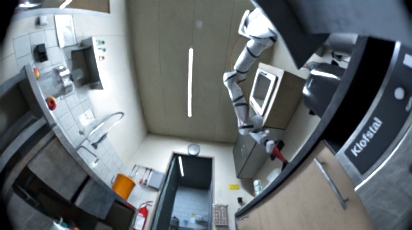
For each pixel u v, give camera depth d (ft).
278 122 3.381
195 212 15.235
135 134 6.228
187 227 13.164
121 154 4.867
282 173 1.392
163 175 5.386
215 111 6.864
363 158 0.347
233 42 4.593
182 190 17.969
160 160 6.289
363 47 0.311
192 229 13.037
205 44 4.703
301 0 0.334
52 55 0.956
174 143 7.636
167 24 4.102
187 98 6.405
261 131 2.564
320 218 0.630
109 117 3.717
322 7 0.258
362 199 0.256
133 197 4.150
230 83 2.483
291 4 0.418
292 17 0.483
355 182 0.374
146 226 3.344
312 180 0.883
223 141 8.354
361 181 0.327
